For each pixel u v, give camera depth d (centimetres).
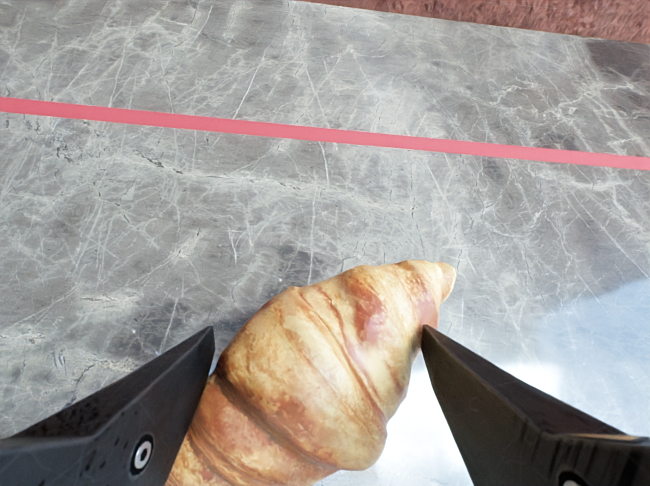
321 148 26.2
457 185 26.1
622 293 23.5
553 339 21.4
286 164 25.1
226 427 10.1
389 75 30.9
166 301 19.7
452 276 13.6
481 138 28.6
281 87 28.6
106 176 22.9
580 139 29.9
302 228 22.9
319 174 25.0
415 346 12.1
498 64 33.4
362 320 11.2
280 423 9.6
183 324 19.3
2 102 24.6
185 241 21.5
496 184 26.5
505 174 27.1
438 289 12.9
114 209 21.9
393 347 11.2
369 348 11.0
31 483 5.4
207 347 11.5
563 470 6.2
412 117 28.8
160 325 19.1
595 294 23.2
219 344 19.0
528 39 35.9
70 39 28.3
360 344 11.0
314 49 31.3
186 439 10.8
